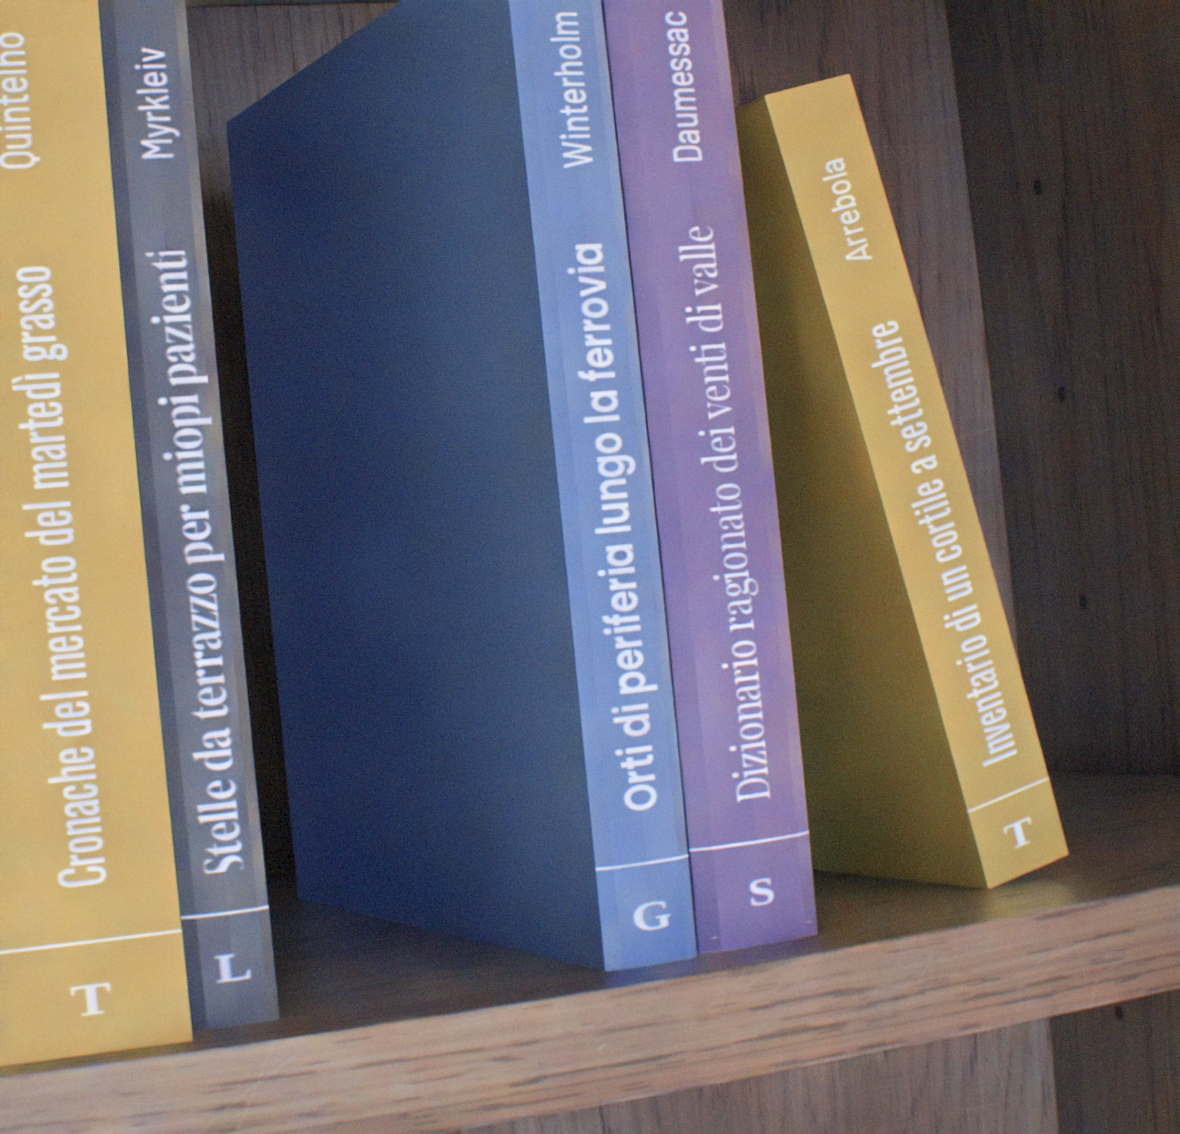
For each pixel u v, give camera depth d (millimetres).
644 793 525
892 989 519
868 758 613
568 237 534
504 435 553
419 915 619
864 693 607
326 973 557
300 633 689
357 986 534
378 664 634
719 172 549
